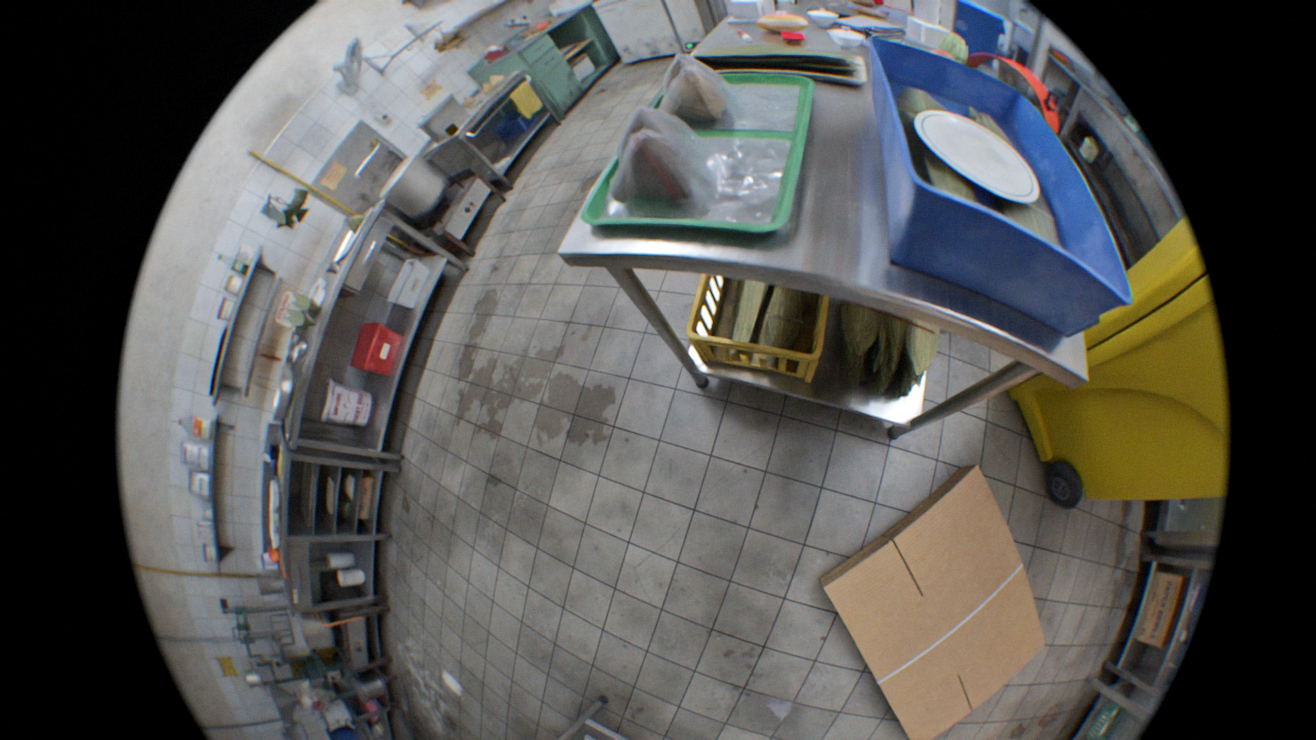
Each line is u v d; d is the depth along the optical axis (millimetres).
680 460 1187
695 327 847
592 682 1146
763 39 438
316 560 1422
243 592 704
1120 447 332
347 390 1403
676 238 383
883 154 302
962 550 758
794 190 346
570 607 1225
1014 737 485
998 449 836
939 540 792
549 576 1274
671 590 1122
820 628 950
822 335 717
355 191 1108
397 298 1591
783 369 871
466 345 1655
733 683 996
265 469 1009
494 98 1272
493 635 1325
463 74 1230
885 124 255
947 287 275
